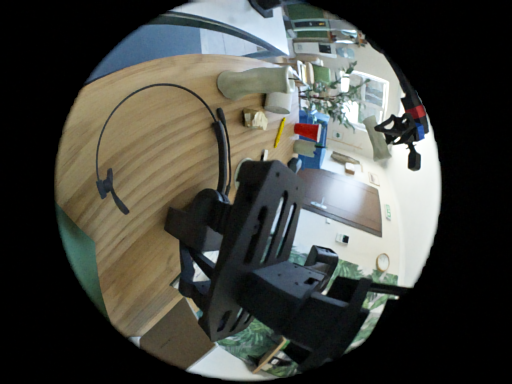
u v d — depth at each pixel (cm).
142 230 14.4
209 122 19.2
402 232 90.8
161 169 15.3
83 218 6.1
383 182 179.2
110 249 9.6
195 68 12.7
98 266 7.2
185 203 20.4
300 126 49.7
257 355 47.3
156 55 28.1
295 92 43.6
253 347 55.8
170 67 9.9
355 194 174.4
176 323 14.0
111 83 5.1
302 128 49.2
